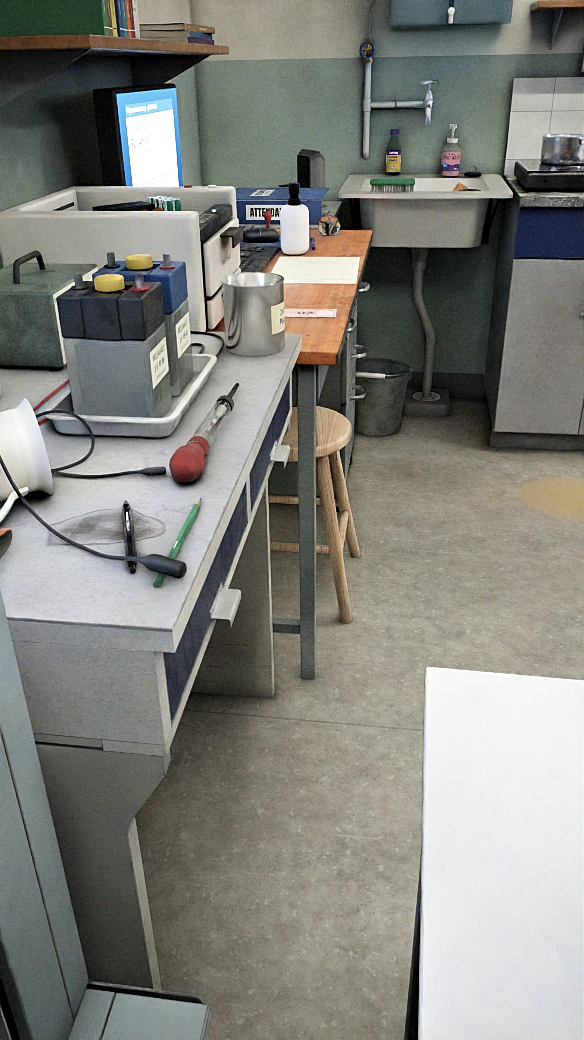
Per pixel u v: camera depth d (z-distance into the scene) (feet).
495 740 2.152
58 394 3.782
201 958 4.127
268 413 3.579
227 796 5.040
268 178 9.910
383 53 9.106
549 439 9.399
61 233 4.634
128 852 2.666
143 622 2.215
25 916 2.062
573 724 2.199
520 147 9.288
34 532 2.657
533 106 9.074
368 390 9.526
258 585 5.353
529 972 1.603
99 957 2.979
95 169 6.661
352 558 7.440
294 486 8.084
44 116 5.699
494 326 9.764
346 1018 3.855
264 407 3.594
